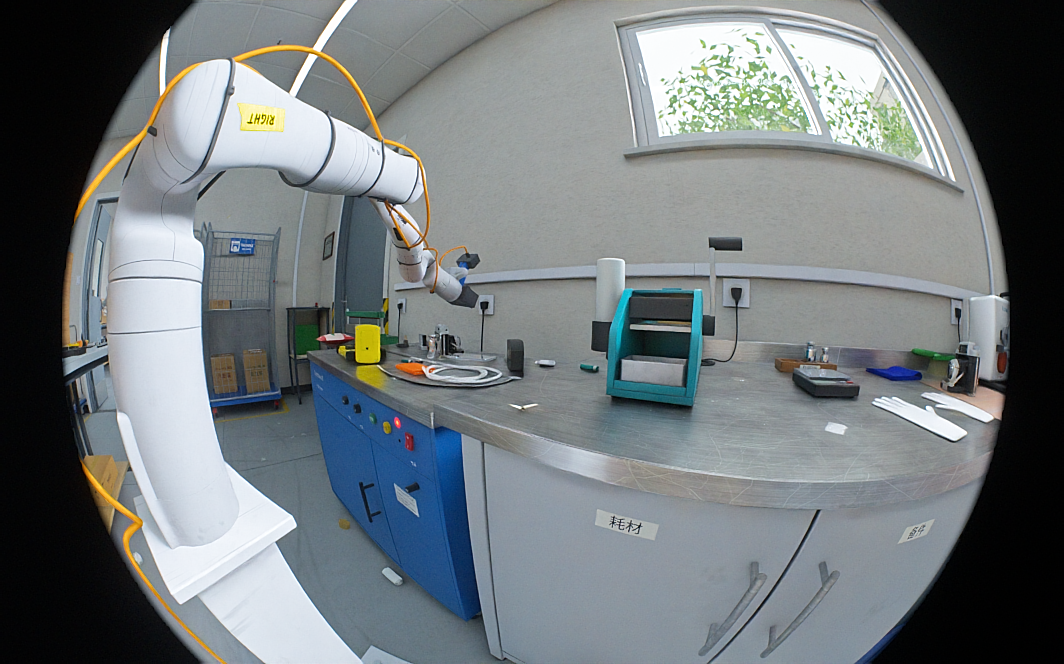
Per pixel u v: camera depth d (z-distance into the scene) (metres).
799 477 0.146
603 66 0.876
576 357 1.022
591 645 0.270
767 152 0.607
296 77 1.123
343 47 1.039
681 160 0.774
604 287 0.475
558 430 0.295
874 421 0.182
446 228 1.389
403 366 0.736
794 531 0.153
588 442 0.264
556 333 1.063
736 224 0.703
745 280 0.696
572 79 0.960
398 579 0.659
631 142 0.861
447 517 0.469
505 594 0.363
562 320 1.048
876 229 0.412
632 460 0.224
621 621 0.248
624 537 0.255
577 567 0.286
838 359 0.524
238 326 1.900
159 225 0.059
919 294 0.313
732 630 0.161
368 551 0.778
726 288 0.730
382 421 0.562
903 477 0.072
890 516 0.079
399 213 0.480
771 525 0.169
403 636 0.442
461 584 0.486
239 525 0.095
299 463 1.250
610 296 0.471
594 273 0.952
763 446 0.213
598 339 0.479
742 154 0.657
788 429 0.237
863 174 0.403
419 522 0.521
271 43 0.646
